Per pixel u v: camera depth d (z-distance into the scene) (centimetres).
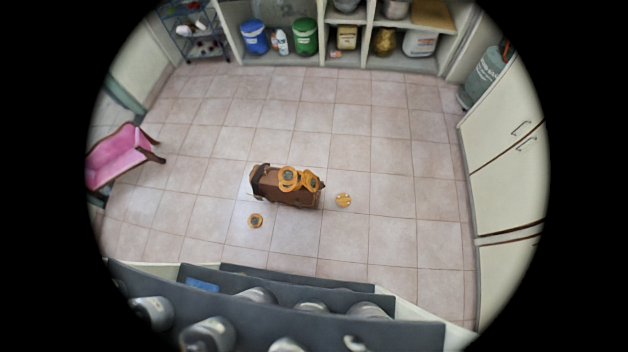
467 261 115.4
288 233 128.4
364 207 132.9
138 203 140.9
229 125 165.2
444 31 141.5
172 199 141.1
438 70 173.1
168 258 124.2
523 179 84.4
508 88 95.6
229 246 126.6
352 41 178.7
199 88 185.7
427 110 162.3
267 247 125.5
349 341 37.6
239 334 39.0
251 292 63.0
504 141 99.7
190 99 180.5
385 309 70.1
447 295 108.6
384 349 36.7
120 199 142.9
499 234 98.8
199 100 179.1
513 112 92.7
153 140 152.2
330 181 141.3
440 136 151.9
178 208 138.2
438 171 140.4
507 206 93.7
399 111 162.9
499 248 94.8
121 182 149.0
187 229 131.9
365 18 147.5
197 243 127.9
